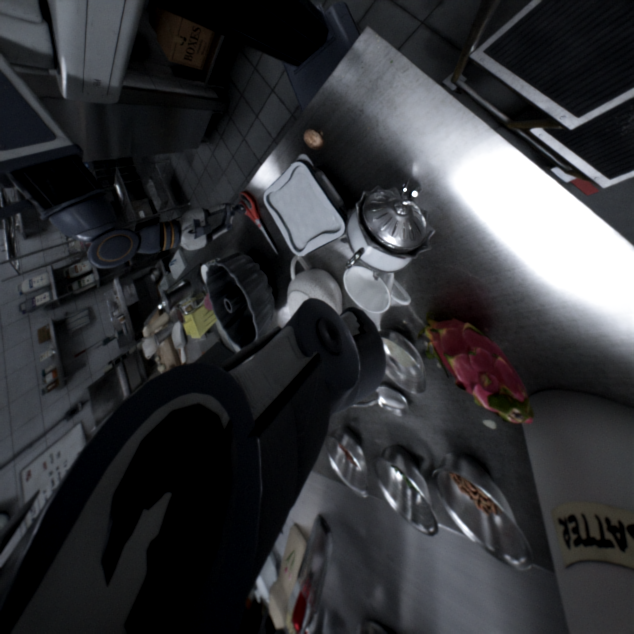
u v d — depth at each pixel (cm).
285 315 53.5
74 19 28.0
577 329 21.9
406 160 30.1
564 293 22.1
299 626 57.3
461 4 81.1
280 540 74.4
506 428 27.1
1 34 30.0
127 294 283.8
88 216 30.4
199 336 76.2
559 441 20.3
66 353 259.3
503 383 19.8
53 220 28.8
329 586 58.7
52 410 230.7
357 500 46.6
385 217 21.9
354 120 34.2
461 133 25.7
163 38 144.1
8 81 28.5
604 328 20.8
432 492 34.9
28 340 249.5
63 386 234.4
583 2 35.9
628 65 34.1
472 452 30.1
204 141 216.8
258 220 53.9
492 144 24.0
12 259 160.7
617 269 19.7
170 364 133.5
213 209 46.6
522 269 23.9
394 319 34.8
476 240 26.2
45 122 29.9
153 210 393.8
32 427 218.5
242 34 68.5
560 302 22.4
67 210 29.2
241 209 52.4
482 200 25.3
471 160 25.4
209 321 79.4
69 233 29.3
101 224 31.1
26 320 257.5
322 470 53.1
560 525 17.2
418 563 38.7
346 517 49.8
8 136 26.8
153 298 341.1
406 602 41.9
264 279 52.0
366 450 42.8
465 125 25.3
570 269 21.6
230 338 55.0
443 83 88.2
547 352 23.6
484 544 27.0
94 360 268.2
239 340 53.6
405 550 40.2
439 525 35.0
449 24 84.2
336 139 36.8
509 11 73.5
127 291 285.7
